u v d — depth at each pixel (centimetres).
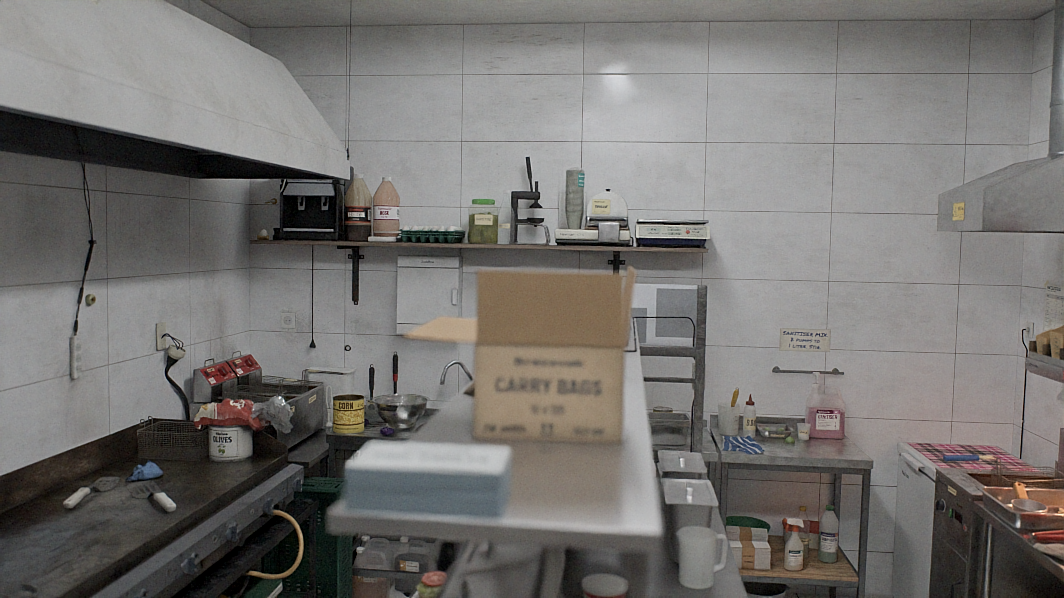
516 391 142.9
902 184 419.4
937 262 419.6
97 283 328.8
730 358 434.9
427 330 153.7
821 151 423.2
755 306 431.8
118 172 340.6
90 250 321.4
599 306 139.2
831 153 422.7
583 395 142.0
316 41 451.3
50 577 226.1
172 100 239.1
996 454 400.5
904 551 410.4
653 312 372.5
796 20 419.3
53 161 301.3
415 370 455.6
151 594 244.3
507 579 145.3
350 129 451.9
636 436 147.8
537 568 145.2
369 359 458.3
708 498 259.5
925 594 380.3
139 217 356.4
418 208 450.0
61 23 203.0
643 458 133.0
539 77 438.1
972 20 410.8
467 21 434.2
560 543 101.3
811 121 423.0
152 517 276.0
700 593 235.3
